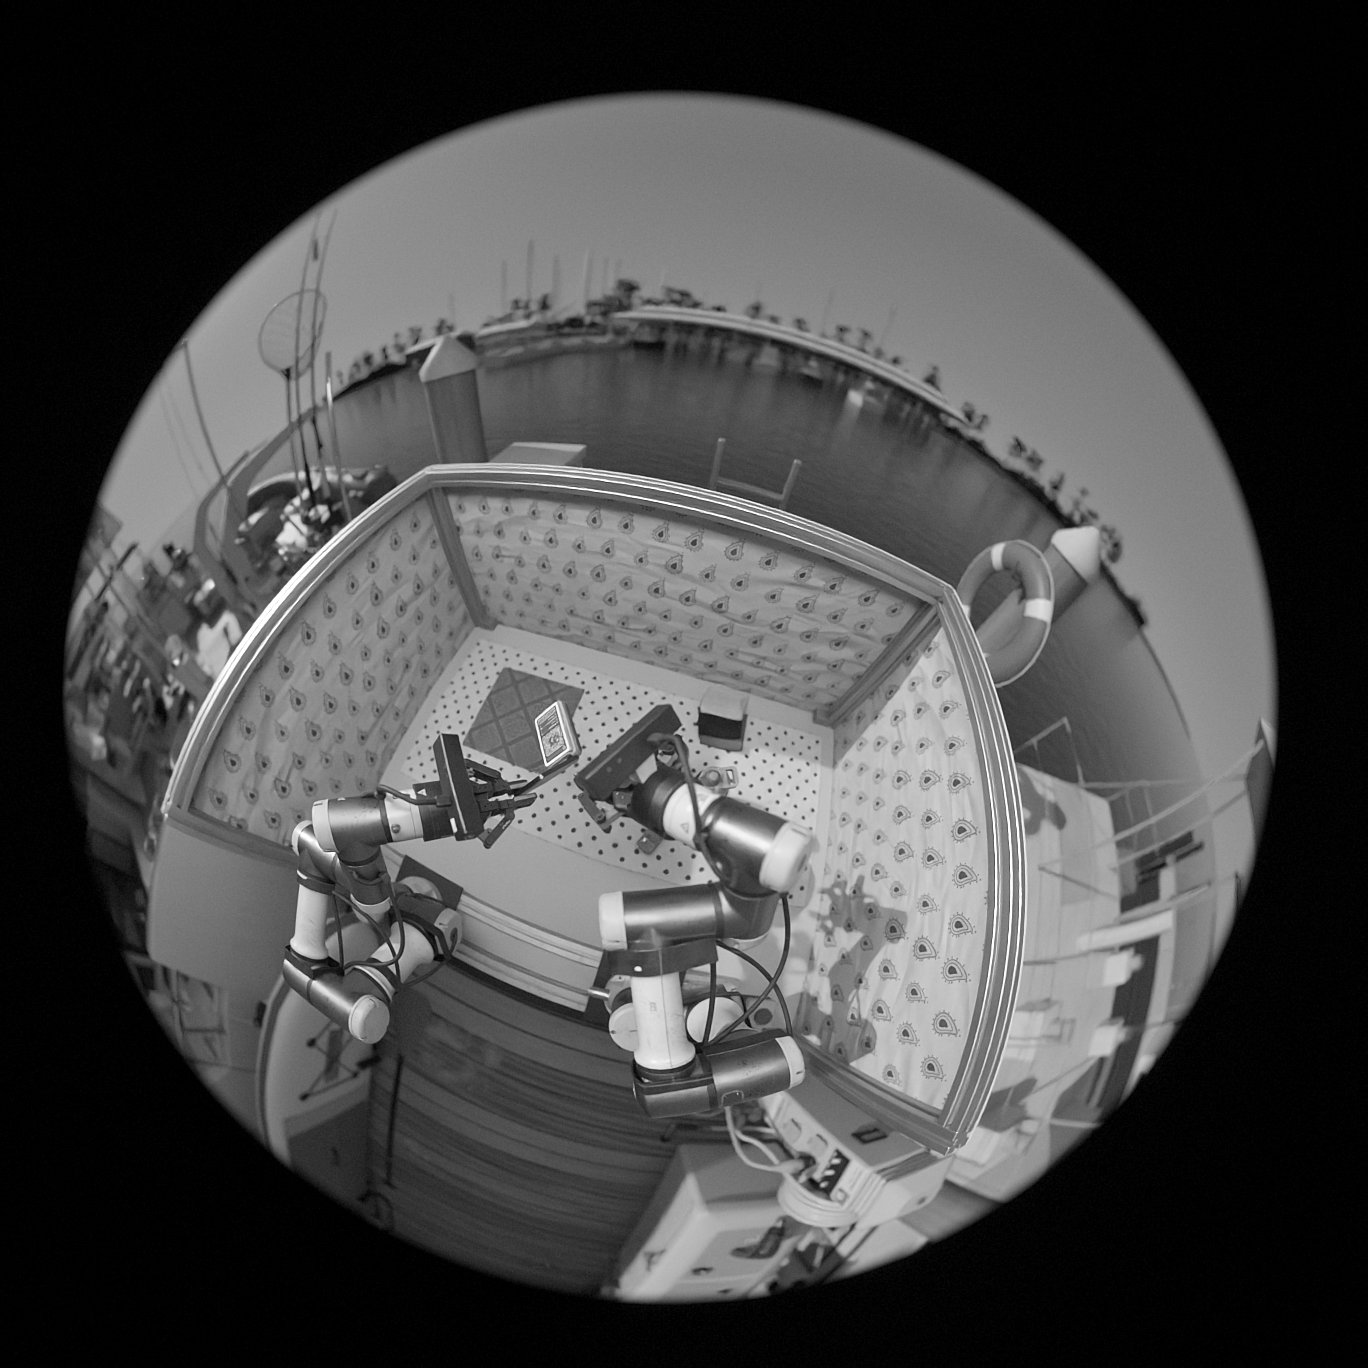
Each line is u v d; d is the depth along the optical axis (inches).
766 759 35.75
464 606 37.02
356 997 7.44
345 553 16.88
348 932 24.23
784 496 46.01
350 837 9.75
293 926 25.78
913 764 22.06
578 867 27.81
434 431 35.82
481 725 33.64
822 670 33.43
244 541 31.58
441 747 13.14
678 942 10.63
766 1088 7.11
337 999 6.60
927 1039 8.70
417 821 12.31
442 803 11.85
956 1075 4.85
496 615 39.94
